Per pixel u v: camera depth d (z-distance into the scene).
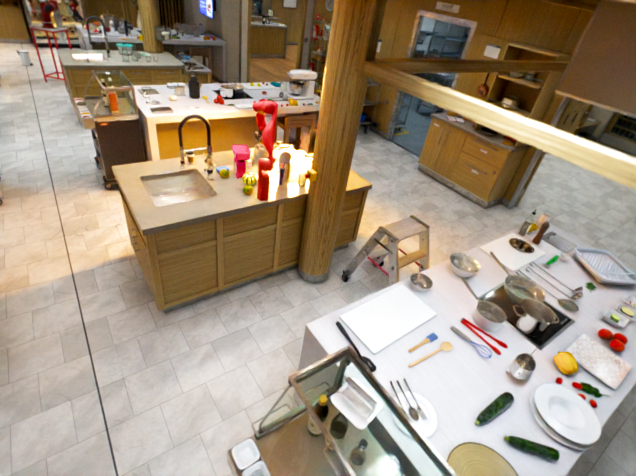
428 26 9.797
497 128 0.819
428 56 10.410
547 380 1.786
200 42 7.489
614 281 2.454
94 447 2.084
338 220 3.113
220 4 7.580
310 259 3.278
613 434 2.598
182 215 2.510
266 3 12.563
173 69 5.738
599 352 1.974
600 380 1.831
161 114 3.909
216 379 2.521
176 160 3.150
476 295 2.095
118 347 2.615
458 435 1.501
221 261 2.895
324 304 3.232
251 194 2.863
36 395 2.271
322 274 3.397
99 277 3.125
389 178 5.520
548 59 4.394
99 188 4.224
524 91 4.698
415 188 5.366
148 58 5.819
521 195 5.221
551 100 4.487
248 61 7.505
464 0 5.070
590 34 1.400
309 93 5.103
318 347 1.806
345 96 2.443
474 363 1.809
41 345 2.546
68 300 2.887
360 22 2.193
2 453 2.000
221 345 2.746
